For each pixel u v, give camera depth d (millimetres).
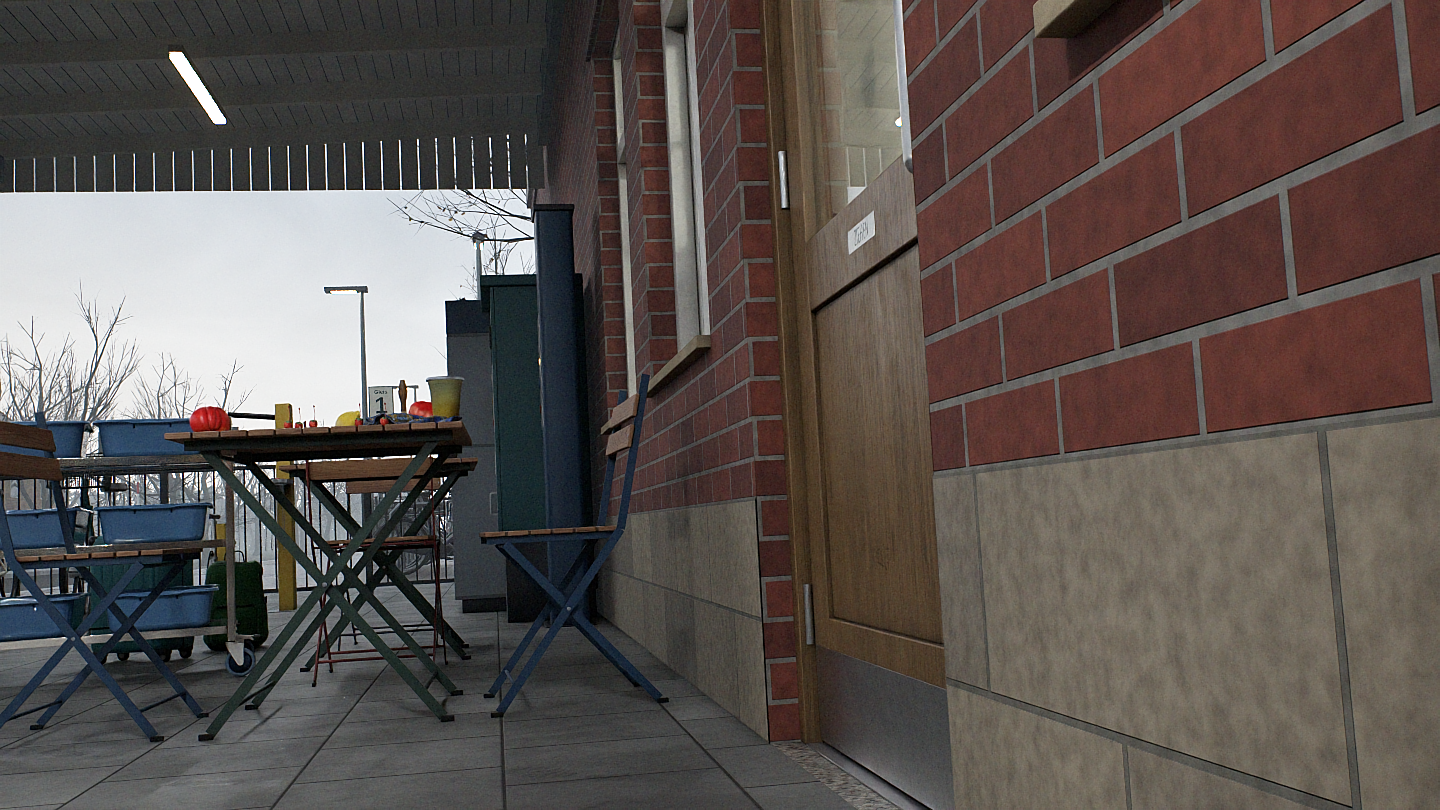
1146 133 1051
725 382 2964
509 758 2612
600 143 6059
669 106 4359
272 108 9806
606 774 2390
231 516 4565
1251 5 903
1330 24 820
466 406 7572
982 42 1385
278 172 10251
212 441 3132
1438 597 741
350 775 2516
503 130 10498
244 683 3101
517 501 6544
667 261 4368
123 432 4515
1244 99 915
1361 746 812
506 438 6565
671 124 4354
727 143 2835
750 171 2728
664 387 3999
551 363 6171
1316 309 844
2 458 3154
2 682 4773
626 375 5972
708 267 3134
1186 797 1022
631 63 4547
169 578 3502
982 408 1423
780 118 2704
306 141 10219
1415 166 750
